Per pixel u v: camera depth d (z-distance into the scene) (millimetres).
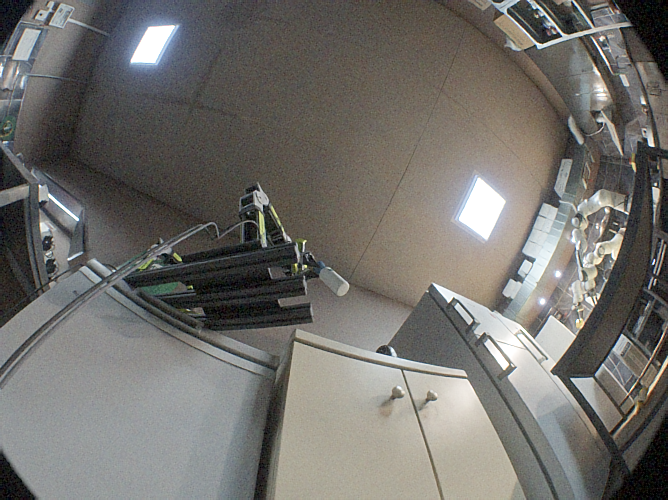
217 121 1964
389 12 1488
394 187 2239
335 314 1859
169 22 1356
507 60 1549
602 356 674
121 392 195
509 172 2126
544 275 1927
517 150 2014
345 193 2263
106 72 1458
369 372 470
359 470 232
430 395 421
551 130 1833
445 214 2335
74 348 183
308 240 2434
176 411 230
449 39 1566
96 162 1967
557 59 769
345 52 1726
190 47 1581
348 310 2009
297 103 1936
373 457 261
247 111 1946
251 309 438
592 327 411
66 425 77
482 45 1527
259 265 372
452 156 2104
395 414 369
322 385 387
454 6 1260
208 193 2234
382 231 2405
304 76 1830
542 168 2063
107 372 203
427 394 429
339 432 296
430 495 186
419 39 1613
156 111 1846
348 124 2018
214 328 422
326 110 1967
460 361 849
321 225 2378
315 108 1958
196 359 340
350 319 1883
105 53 1296
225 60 1707
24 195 224
